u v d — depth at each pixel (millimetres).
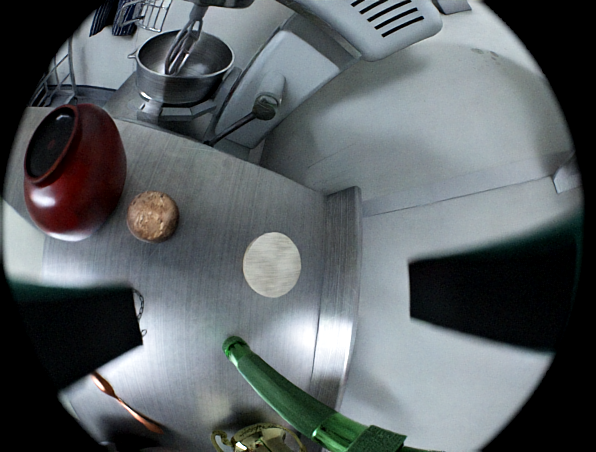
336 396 170
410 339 169
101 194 79
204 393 125
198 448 78
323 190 376
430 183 198
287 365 197
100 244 98
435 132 193
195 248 160
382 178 266
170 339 124
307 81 276
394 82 260
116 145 85
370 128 301
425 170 206
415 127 223
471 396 61
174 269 143
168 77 209
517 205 89
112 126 77
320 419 56
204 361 138
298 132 528
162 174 145
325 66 237
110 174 84
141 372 91
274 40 193
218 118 431
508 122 85
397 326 191
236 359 129
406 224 220
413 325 174
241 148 501
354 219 236
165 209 120
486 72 87
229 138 461
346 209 251
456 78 145
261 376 101
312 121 477
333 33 147
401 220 227
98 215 85
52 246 54
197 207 166
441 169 185
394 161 251
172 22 272
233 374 153
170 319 130
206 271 163
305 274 240
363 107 324
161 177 145
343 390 175
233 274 180
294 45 199
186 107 330
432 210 191
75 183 53
